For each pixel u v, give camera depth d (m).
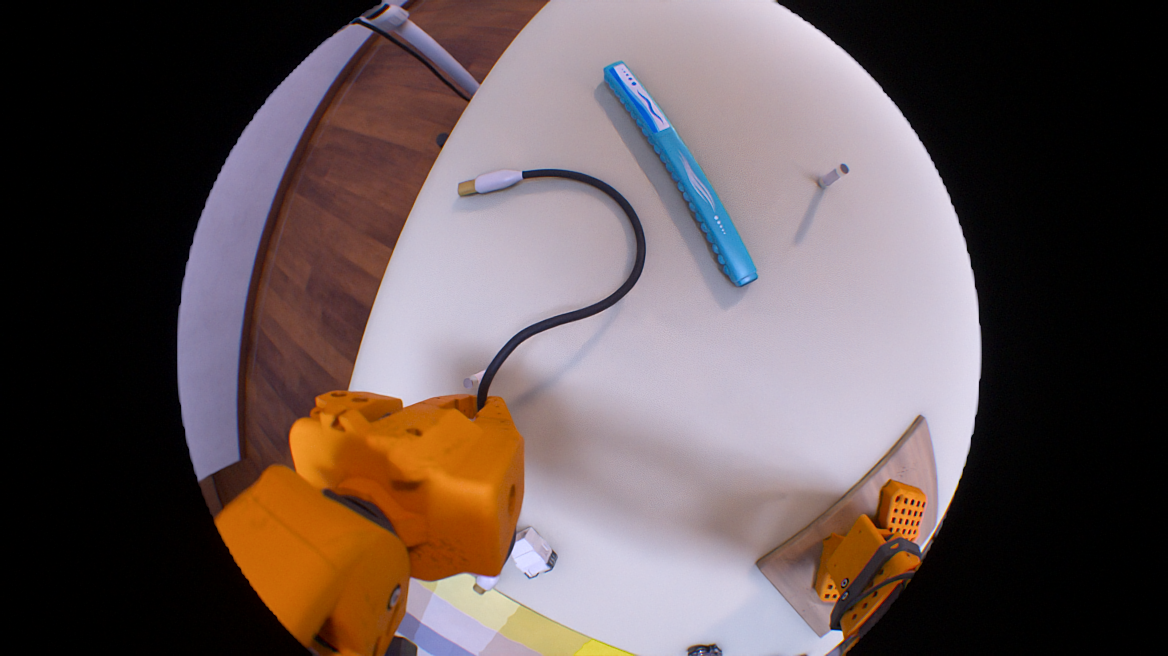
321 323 1.054
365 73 0.902
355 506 0.071
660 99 0.183
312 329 1.068
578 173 0.194
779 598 0.211
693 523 0.216
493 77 0.208
